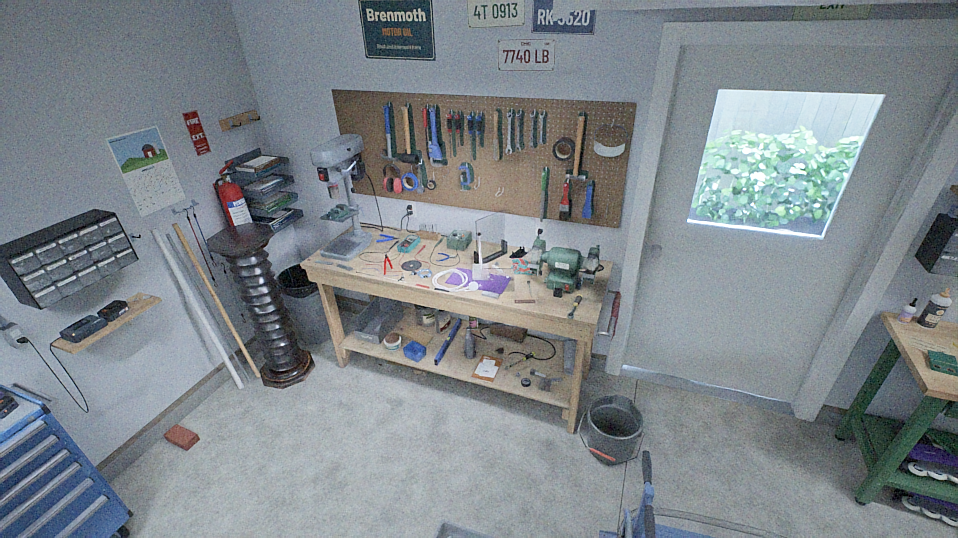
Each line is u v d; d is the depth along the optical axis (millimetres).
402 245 2819
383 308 3441
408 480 2504
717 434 2684
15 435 1729
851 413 2505
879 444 2342
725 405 2863
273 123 3104
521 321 2357
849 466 2481
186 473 2590
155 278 2612
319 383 3150
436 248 2877
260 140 3134
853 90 1951
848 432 2569
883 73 1887
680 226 2531
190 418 2928
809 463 2505
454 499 2402
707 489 2399
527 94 2374
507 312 2361
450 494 2426
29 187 2012
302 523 2322
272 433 2805
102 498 2055
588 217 2521
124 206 2391
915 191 1963
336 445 2714
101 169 2262
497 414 2867
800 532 2198
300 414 2924
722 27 1918
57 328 2203
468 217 2910
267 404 3005
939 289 2134
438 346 3103
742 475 2459
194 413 2962
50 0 1970
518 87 2373
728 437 2664
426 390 3060
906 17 1710
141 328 2586
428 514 2339
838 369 2504
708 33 1947
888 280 2182
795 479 2429
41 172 2042
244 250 2559
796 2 865
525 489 2435
